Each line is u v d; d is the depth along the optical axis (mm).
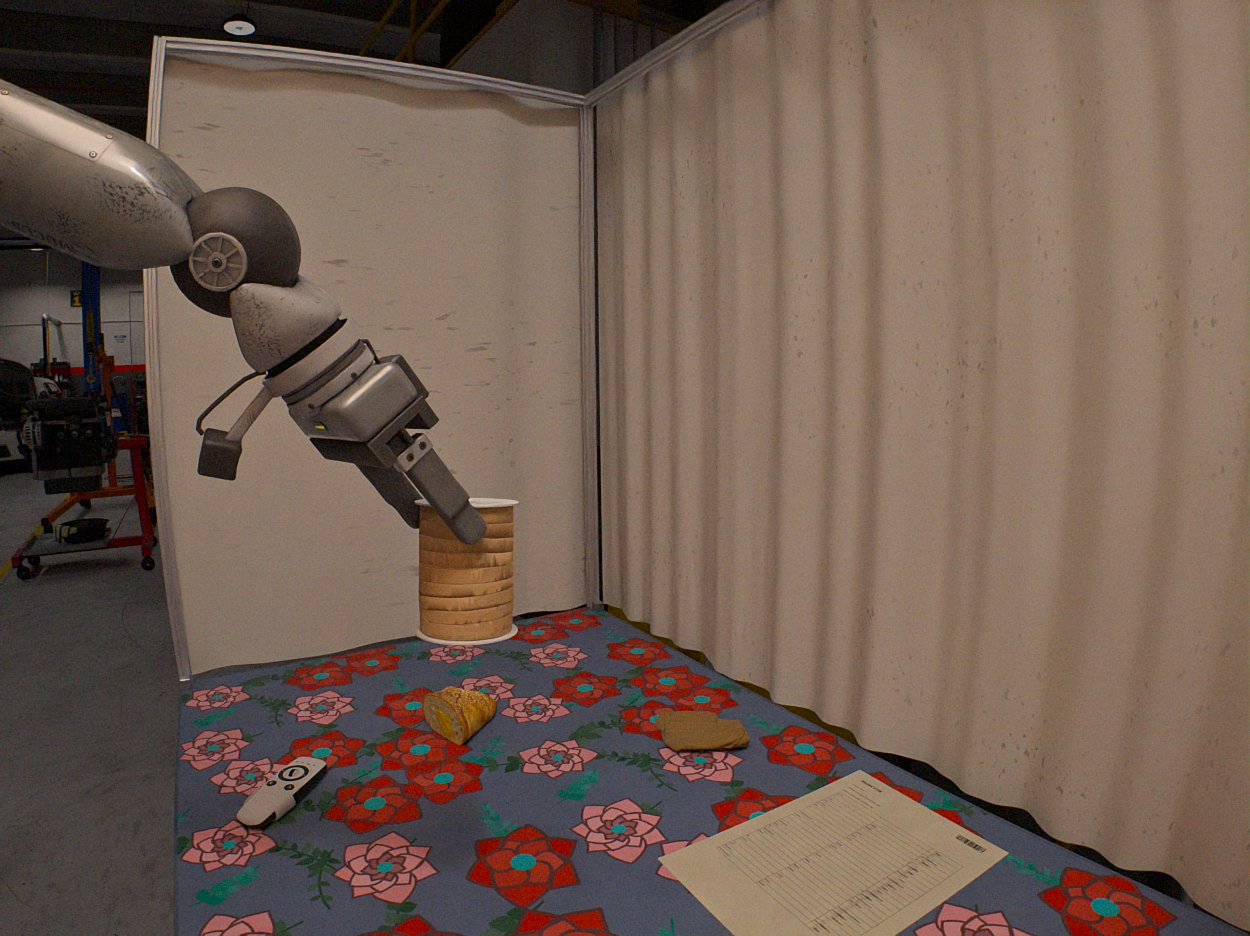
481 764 831
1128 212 551
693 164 1096
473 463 1272
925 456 779
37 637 2787
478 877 623
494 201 1247
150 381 946
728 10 926
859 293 840
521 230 1299
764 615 1028
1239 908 472
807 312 909
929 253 750
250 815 667
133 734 2048
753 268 988
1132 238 552
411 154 1168
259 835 660
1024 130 628
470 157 1215
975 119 679
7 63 7452
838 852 651
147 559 3959
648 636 1262
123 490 6014
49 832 1484
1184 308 519
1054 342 639
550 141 1305
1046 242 631
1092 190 582
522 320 1323
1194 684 536
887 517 811
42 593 3420
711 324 1085
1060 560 653
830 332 882
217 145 993
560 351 1356
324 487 1138
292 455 1106
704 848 669
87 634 2883
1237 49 458
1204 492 520
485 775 806
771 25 908
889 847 653
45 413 3592
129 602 3373
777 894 596
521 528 1367
